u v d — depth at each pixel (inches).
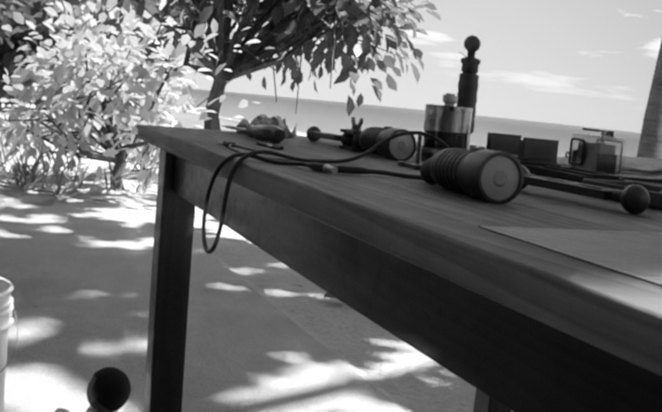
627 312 13.72
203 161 40.52
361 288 28.15
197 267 171.05
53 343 112.23
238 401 98.52
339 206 25.08
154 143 52.41
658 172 49.08
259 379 107.10
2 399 82.43
